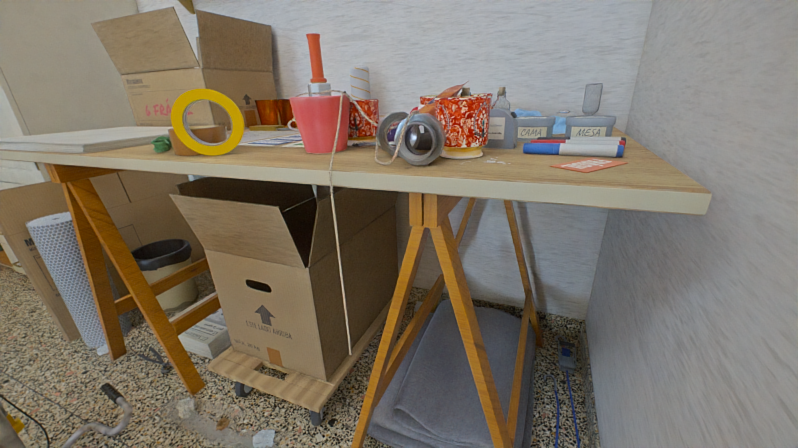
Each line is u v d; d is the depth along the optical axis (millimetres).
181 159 604
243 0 1274
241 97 1163
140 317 1447
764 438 281
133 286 955
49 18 1237
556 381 1051
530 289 1124
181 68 1048
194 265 1390
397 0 1063
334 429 927
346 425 937
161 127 1110
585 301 1181
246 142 808
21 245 1195
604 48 905
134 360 1206
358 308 1028
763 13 361
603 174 389
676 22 638
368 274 1063
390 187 445
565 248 1141
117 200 1457
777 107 319
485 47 1015
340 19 1156
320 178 485
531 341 1086
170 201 1656
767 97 336
